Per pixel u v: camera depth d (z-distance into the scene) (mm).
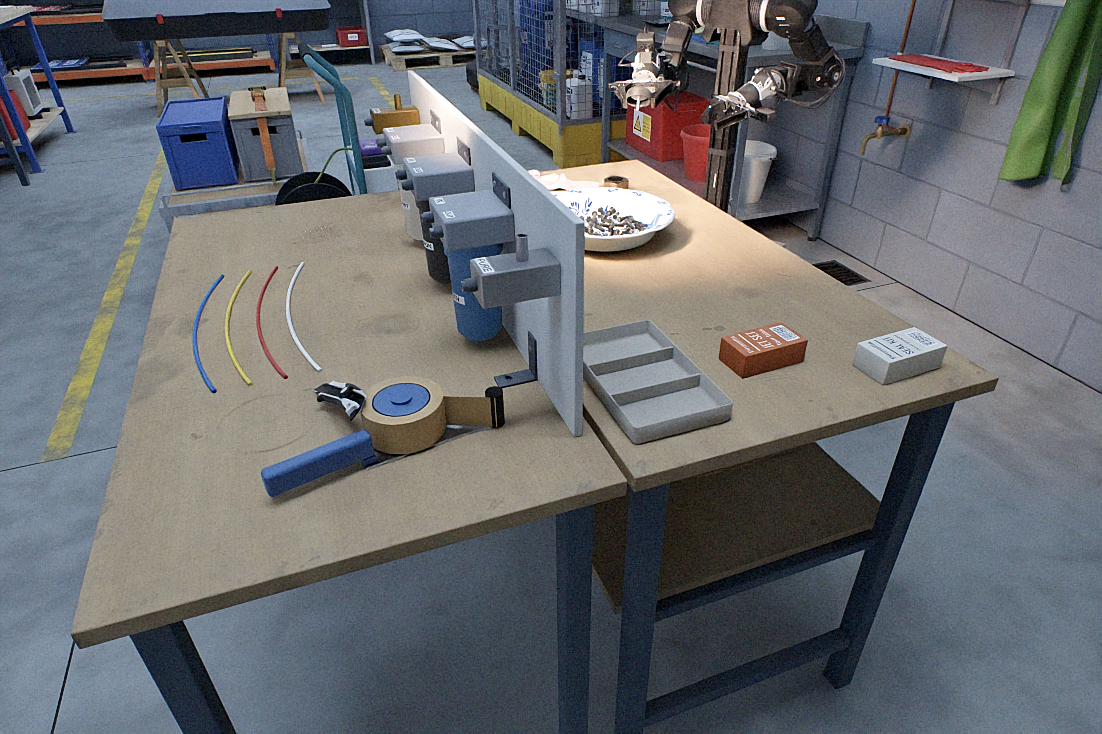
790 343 1031
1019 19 2332
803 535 1212
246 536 772
